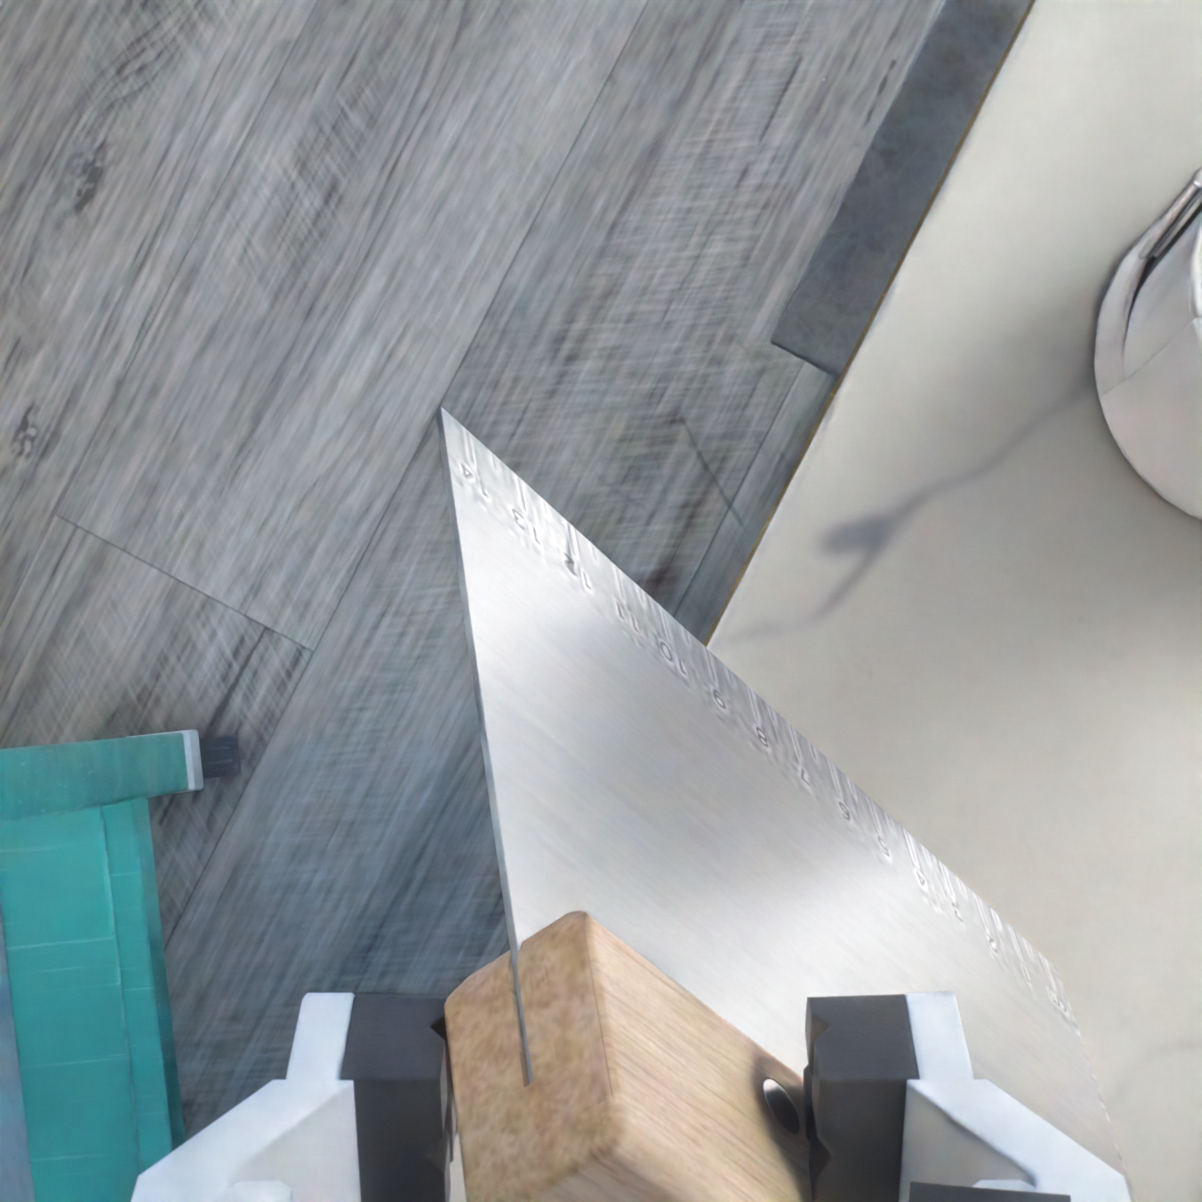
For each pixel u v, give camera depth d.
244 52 1.542
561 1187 0.213
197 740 1.462
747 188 1.511
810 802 0.330
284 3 1.540
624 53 1.519
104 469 1.544
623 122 1.518
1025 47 0.603
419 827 1.521
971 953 0.352
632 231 1.517
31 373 1.550
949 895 0.359
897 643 0.603
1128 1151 0.595
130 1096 1.312
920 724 0.602
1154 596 0.597
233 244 1.539
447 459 0.291
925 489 0.603
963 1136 0.218
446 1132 0.236
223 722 1.534
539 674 0.276
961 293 0.603
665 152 1.516
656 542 1.511
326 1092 0.223
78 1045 1.314
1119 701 0.598
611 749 0.281
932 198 0.612
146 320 1.544
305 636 1.530
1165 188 0.599
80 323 1.548
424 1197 0.232
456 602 1.522
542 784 0.260
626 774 0.281
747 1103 0.235
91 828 1.316
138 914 1.326
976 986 0.345
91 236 1.548
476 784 1.518
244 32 1.542
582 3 1.522
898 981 0.318
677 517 1.510
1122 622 0.598
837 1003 0.237
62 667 1.544
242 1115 0.220
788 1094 0.244
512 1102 0.220
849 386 0.605
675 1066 0.226
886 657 0.603
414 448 1.526
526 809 0.253
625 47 1.519
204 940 1.532
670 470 1.511
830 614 0.604
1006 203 0.602
